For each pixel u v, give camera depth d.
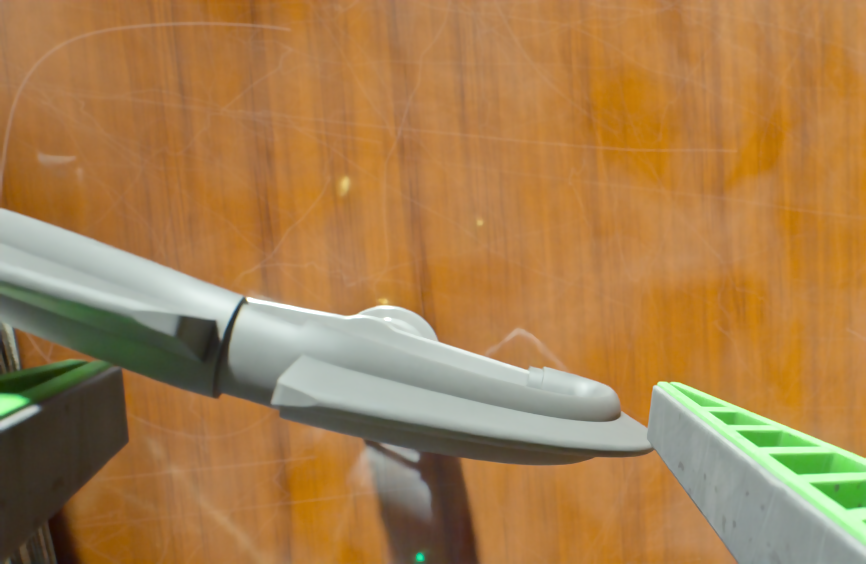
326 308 0.187
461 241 0.201
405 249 0.195
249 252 0.179
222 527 0.180
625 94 0.219
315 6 0.181
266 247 0.180
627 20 0.218
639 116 0.222
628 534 0.230
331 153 0.185
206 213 0.174
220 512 0.180
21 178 0.158
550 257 0.213
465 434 0.075
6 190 0.157
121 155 0.166
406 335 0.144
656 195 0.226
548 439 0.086
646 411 0.230
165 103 0.169
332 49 0.183
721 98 0.234
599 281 0.220
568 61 0.211
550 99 0.209
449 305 0.201
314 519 0.189
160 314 0.058
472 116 0.200
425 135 0.195
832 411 0.264
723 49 0.233
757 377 0.248
